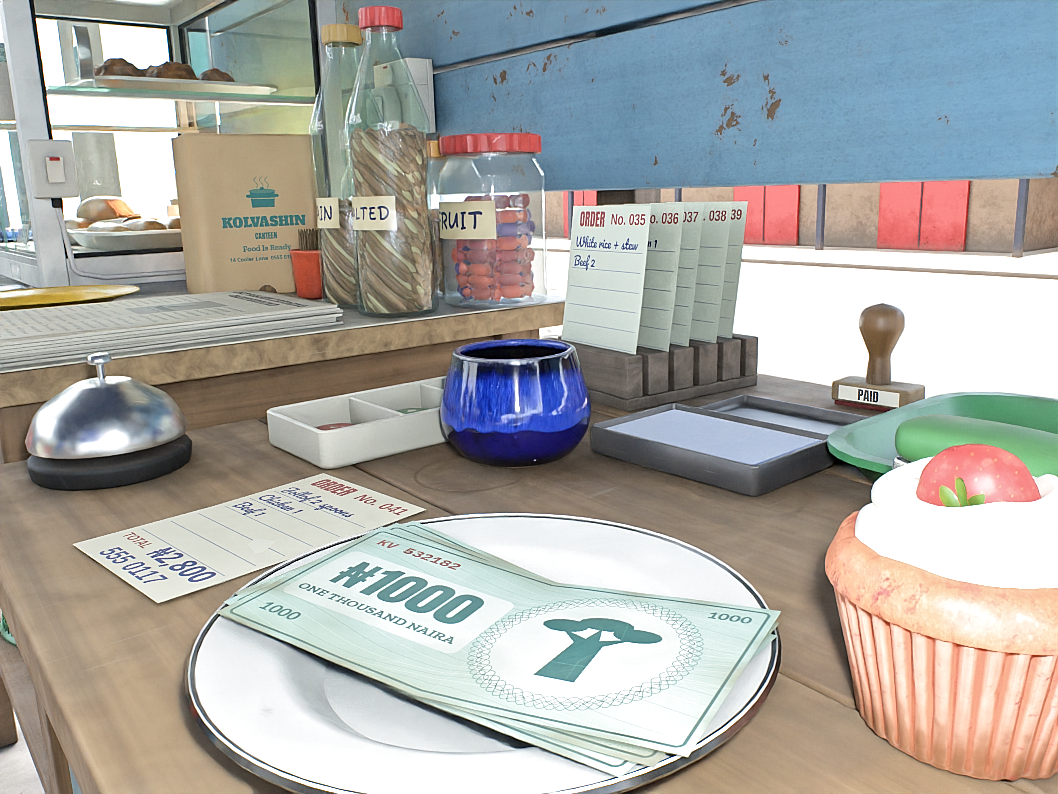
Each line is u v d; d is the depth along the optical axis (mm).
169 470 474
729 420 503
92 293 910
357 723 239
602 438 482
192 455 509
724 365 624
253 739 211
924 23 604
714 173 765
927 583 206
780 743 232
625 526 334
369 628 263
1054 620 194
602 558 316
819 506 401
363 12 722
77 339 605
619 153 852
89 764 232
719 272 622
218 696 230
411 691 234
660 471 457
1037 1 547
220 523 399
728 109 743
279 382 726
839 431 440
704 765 224
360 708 246
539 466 471
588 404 474
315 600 278
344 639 257
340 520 398
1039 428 487
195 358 641
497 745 227
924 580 207
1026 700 204
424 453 500
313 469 476
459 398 457
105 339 618
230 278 953
